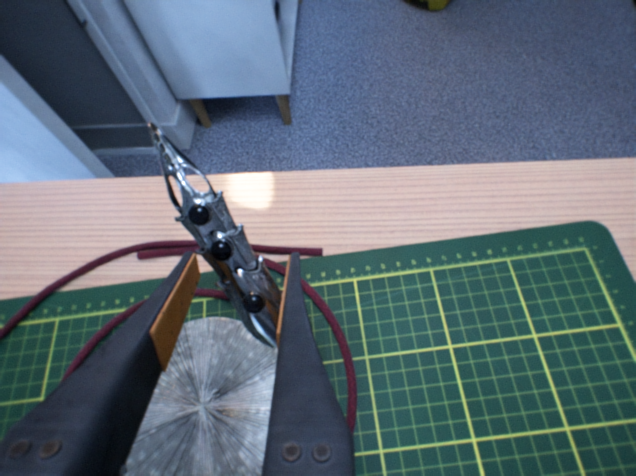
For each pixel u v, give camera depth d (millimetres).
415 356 237
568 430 213
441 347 238
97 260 281
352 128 1315
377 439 219
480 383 227
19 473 88
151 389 131
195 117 1384
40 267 289
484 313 245
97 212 306
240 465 207
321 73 1442
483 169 294
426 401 225
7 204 317
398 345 240
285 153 1292
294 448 93
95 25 932
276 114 1371
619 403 217
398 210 285
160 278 274
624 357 227
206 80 1160
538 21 1468
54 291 279
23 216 311
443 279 257
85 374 112
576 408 217
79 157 932
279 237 283
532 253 259
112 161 1339
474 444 214
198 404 223
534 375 227
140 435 218
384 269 263
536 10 1496
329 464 91
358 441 219
